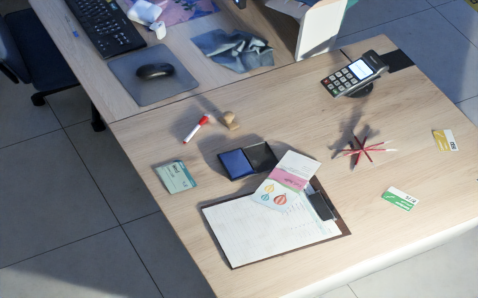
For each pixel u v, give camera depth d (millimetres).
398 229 1590
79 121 2588
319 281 1561
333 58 1870
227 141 1723
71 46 1894
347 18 2873
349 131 1739
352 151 1706
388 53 1772
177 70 1843
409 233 1584
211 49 1880
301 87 1816
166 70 1808
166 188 1649
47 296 2214
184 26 1934
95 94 1803
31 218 2367
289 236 1575
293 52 1881
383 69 1681
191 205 1624
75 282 2240
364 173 1672
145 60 1862
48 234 2333
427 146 1714
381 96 1799
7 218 2367
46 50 2212
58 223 2356
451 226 1595
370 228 1591
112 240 2321
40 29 2264
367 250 1561
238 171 1660
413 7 2907
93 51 1884
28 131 2564
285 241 1568
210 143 1720
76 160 2494
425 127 1746
